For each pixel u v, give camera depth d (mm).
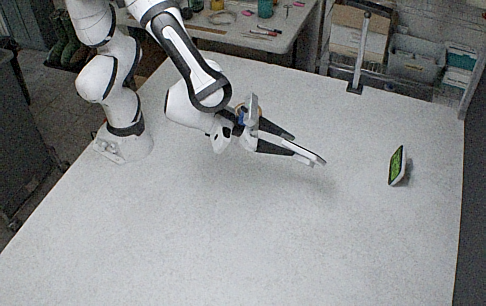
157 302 1015
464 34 2035
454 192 1216
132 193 1262
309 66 2639
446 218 1152
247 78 1642
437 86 2157
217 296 1024
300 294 1019
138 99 1269
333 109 1498
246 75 1656
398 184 1249
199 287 1042
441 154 1328
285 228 1159
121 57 1125
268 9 2018
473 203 1056
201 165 1332
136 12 880
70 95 2887
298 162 1327
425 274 1034
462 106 1432
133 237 1152
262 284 1043
